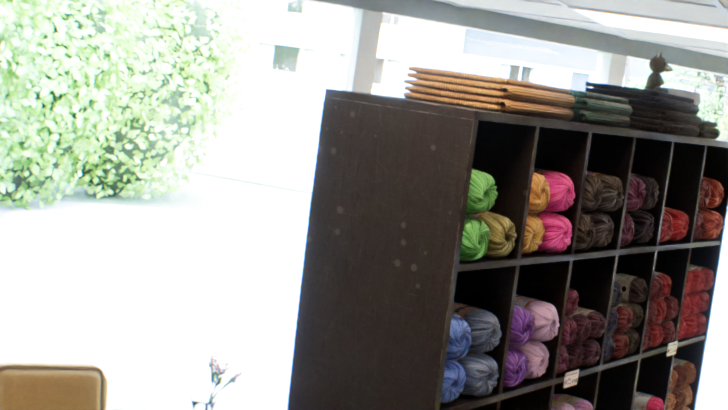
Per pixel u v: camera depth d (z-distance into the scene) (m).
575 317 2.633
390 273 2.172
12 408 3.511
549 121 2.332
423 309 2.140
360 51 4.585
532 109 2.329
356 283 2.209
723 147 3.339
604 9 4.033
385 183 2.175
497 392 2.345
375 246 2.187
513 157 2.320
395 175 2.164
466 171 2.094
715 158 3.350
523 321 2.371
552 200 2.435
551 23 5.083
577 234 2.551
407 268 2.155
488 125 2.345
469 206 2.134
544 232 2.405
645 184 2.850
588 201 2.547
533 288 2.568
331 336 2.239
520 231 2.315
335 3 4.489
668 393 3.226
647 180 2.863
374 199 2.187
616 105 2.668
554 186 2.435
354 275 2.211
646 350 3.022
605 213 2.742
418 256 2.143
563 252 2.533
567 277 2.530
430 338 2.134
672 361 3.177
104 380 3.734
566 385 2.606
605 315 2.746
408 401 2.159
